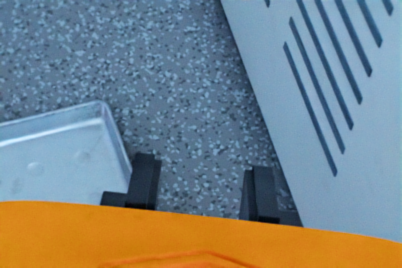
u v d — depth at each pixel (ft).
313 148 2.026
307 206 2.125
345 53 1.780
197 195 2.261
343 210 1.925
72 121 2.313
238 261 0.646
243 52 2.376
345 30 1.762
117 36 2.477
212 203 2.254
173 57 2.457
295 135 2.119
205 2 2.555
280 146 2.230
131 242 0.654
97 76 2.410
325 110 1.913
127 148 2.312
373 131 1.722
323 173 1.996
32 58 2.423
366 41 1.684
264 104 2.289
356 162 1.820
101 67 2.425
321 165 1.999
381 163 1.713
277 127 2.227
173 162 2.302
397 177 1.660
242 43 2.371
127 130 2.337
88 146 2.295
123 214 0.697
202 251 0.655
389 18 1.583
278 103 2.191
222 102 2.399
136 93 2.393
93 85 2.396
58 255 0.628
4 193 2.216
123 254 0.636
